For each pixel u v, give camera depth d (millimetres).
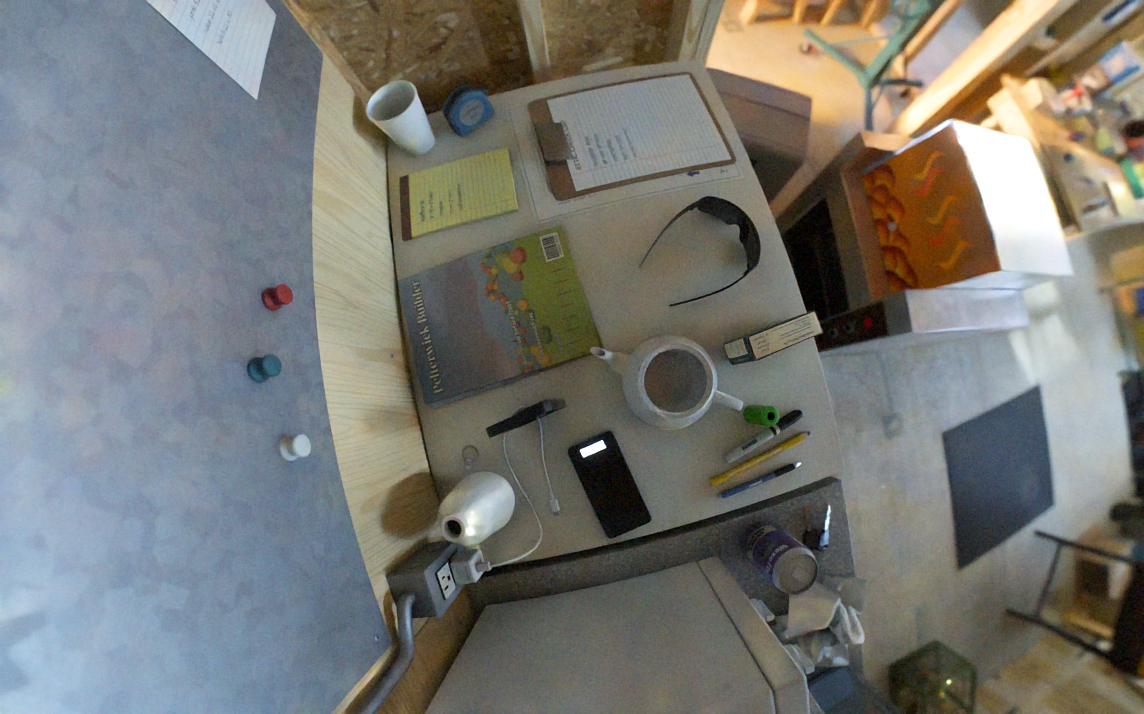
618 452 487
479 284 509
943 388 1408
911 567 1324
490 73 640
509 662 321
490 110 534
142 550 116
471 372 497
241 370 218
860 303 886
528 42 527
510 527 485
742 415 500
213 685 122
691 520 486
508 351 500
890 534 1343
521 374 499
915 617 1296
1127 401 1362
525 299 507
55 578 71
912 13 1011
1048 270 566
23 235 76
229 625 149
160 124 151
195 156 184
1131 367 1414
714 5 505
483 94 498
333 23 417
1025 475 1353
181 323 172
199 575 143
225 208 216
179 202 173
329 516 274
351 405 356
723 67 1574
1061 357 1422
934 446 1381
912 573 1321
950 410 1397
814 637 428
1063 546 1307
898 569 1325
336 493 293
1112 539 1196
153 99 143
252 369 225
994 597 1292
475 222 529
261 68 248
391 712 246
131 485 121
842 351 1136
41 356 85
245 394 218
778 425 486
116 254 128
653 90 550
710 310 515
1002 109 712
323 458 289
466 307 506
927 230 717
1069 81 668
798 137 1052
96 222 115
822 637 417
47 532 74
